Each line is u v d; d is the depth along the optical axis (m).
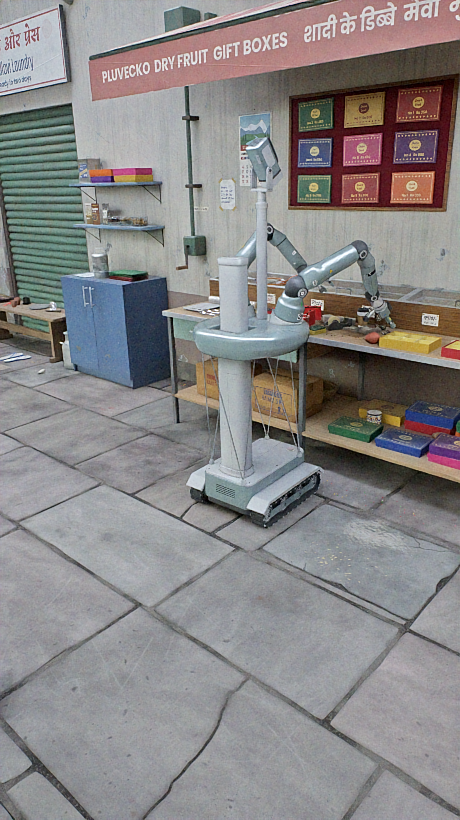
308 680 2.012
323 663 2.082
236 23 2.593
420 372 3.642
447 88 3.079
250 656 2.119
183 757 1.752
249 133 3.971
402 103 3.239
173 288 4.891
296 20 2.399
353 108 3.428
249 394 2.812
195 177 4.398
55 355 5.680
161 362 5.072
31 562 2.681
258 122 3.900
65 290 5.116
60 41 4.870
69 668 2.087
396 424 3.483
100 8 4.556
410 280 3.519
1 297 6.312
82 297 4.978
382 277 3.632
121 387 4.964
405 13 2.121
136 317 4.759
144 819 1.588
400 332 3.047
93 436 4.011
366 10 2.207
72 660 2.122
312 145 3.667
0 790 1.673
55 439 3.976
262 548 2.750
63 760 1.753
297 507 3.078
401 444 3.127
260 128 3.903
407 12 2.115
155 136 4.549
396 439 3.189
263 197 2.686
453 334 3.098
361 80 3.379
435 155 3.200
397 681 1.999
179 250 4.722
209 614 2.330
